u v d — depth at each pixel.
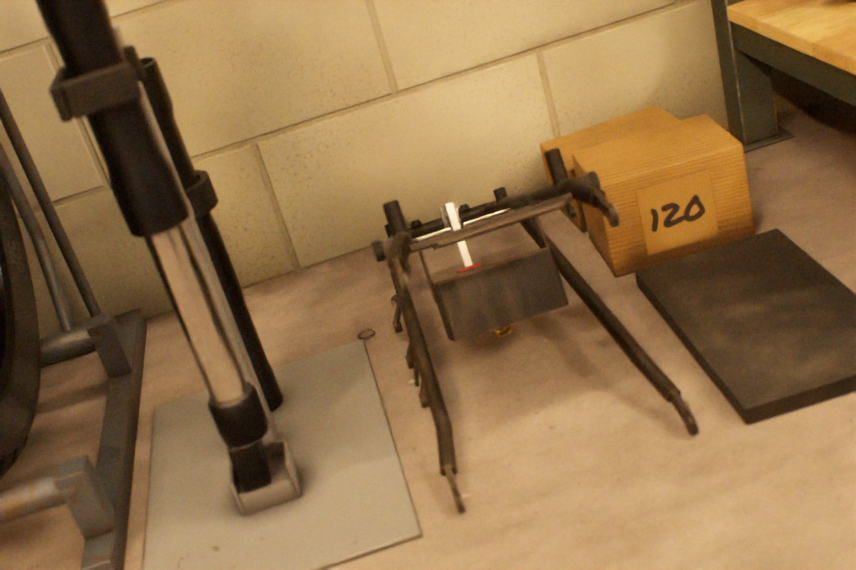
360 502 1.021
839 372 0.976
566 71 1.480
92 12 0.841
